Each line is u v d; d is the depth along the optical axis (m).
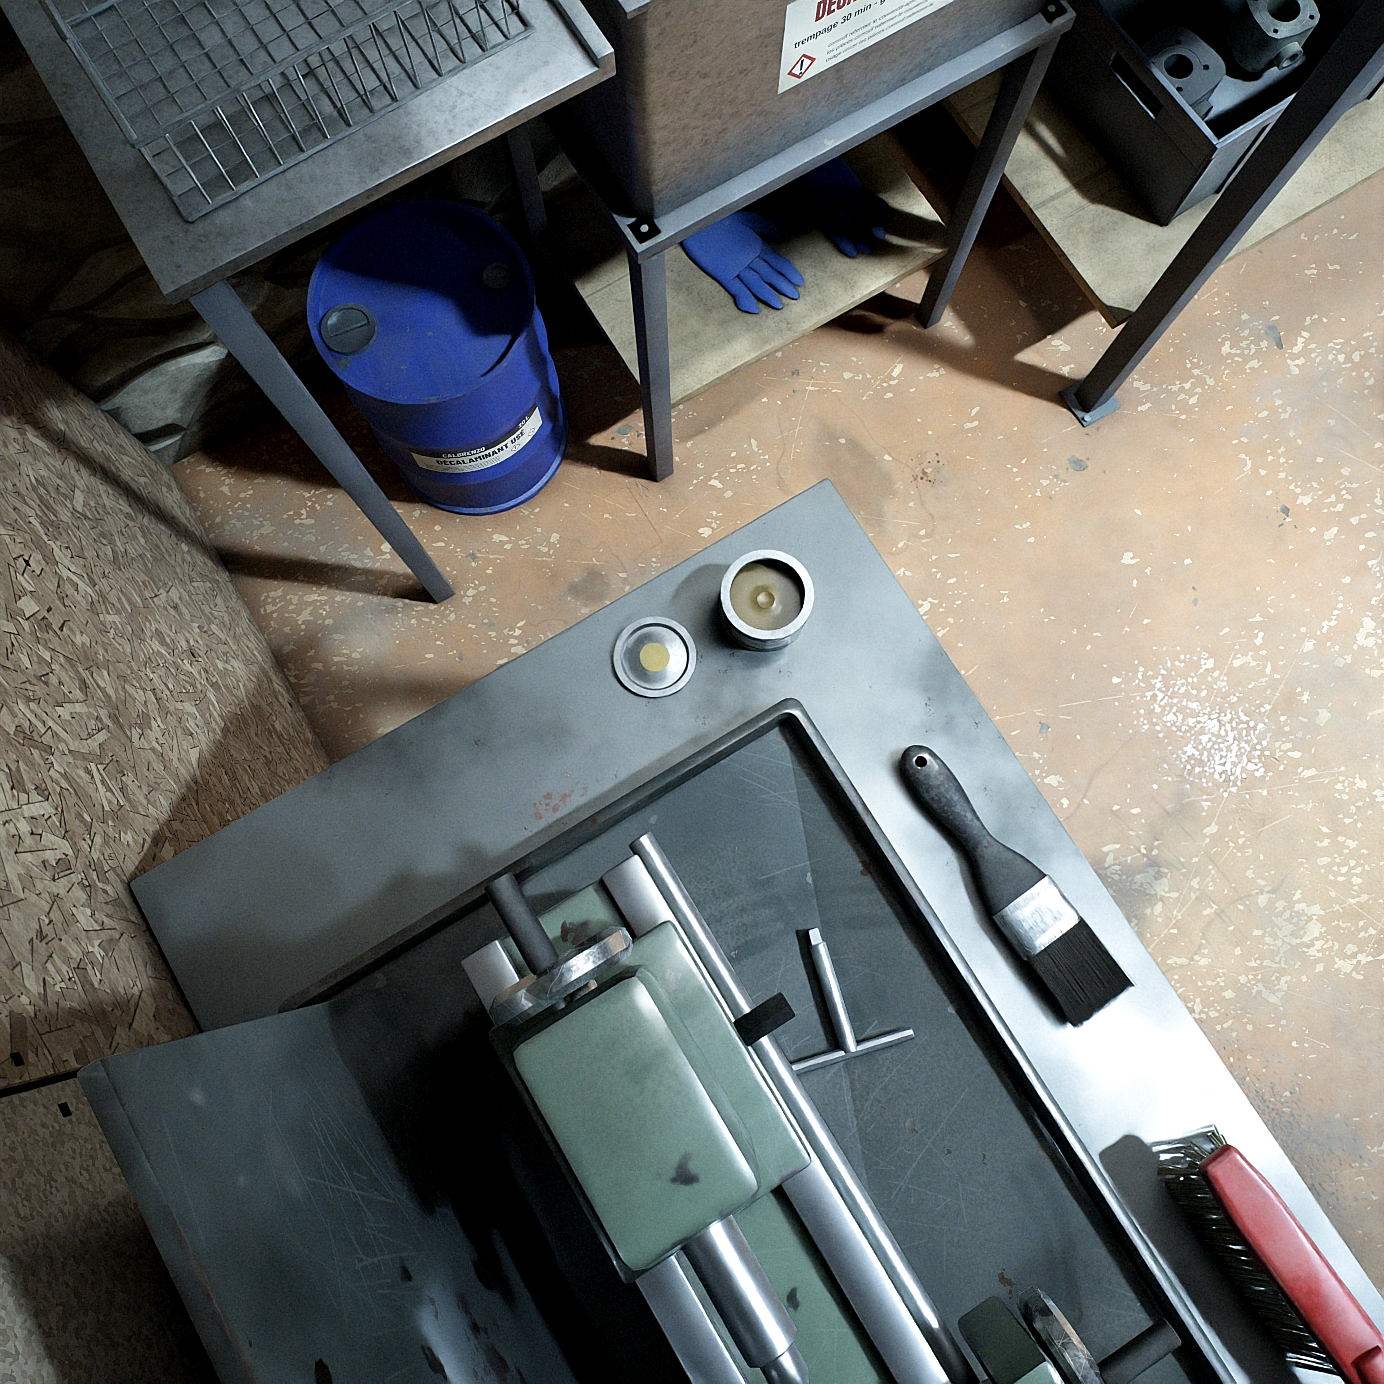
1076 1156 0.702
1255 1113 0.736
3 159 1.082
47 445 1.160
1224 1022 1.497
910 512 1.646
